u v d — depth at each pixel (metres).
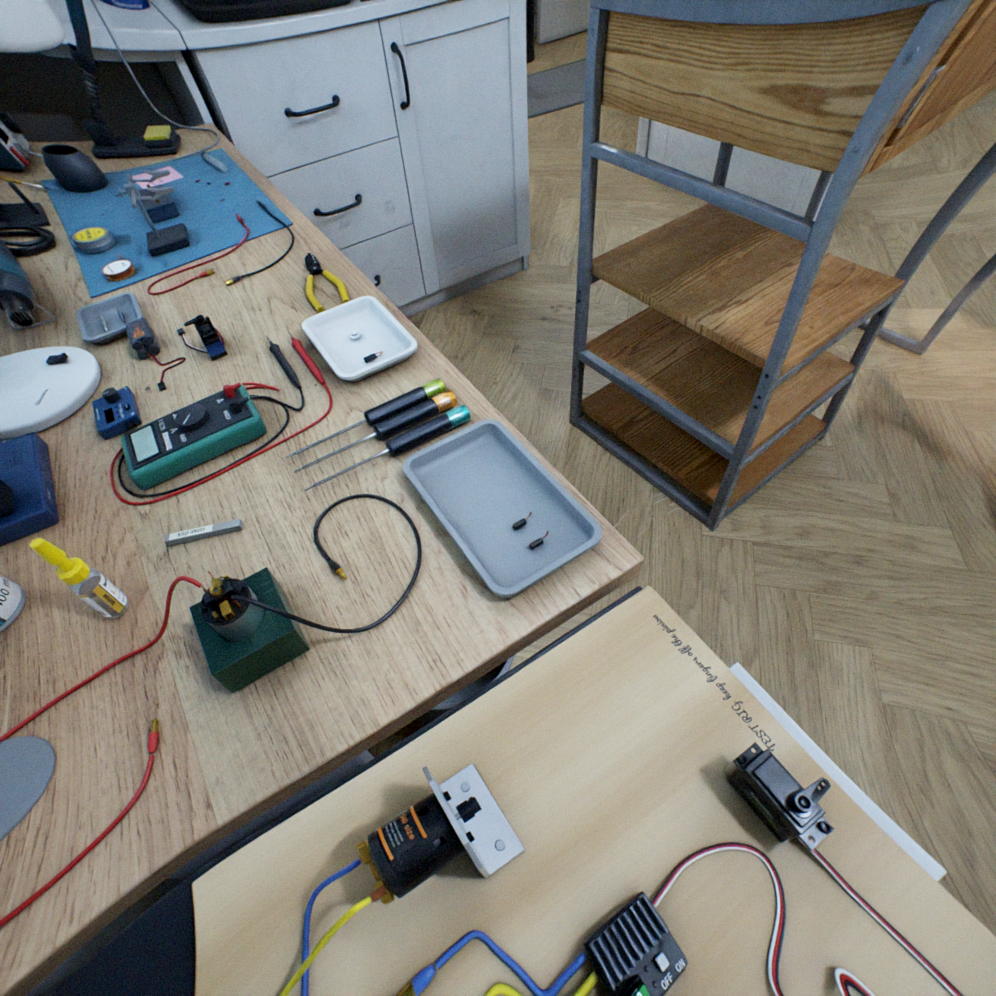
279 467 0.566
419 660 0.429
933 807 0.979
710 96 0.839
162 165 1.114
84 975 0.335
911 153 2.498
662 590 1.269
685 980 0.294
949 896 0.315
